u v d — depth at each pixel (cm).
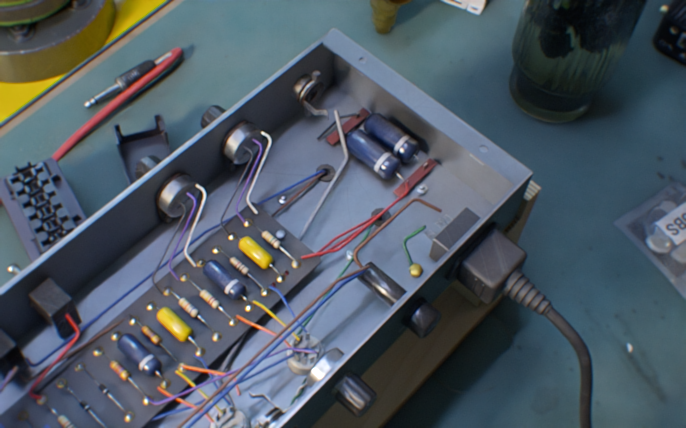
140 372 48.0
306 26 77.2
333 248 52.8
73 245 48.0
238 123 53.4
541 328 64.0
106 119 71.3
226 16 77.3
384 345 49.2
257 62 75.0
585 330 64.1
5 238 65.6
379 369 60.6
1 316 46.9
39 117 71.1
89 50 93.6
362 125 58.1
